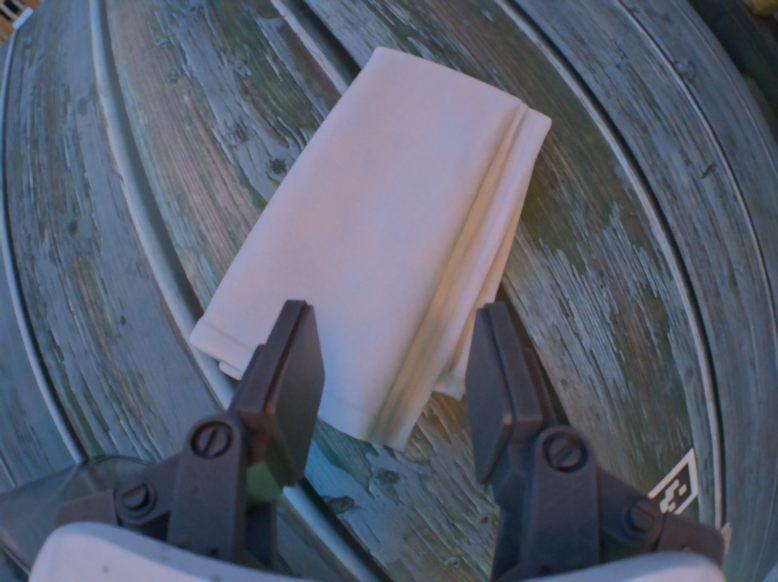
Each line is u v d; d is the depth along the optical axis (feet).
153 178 0.722
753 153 0.826
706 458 0.776
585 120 0.775
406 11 0.761
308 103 0.743
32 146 0.699
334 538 0.721
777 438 0.809
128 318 0.711
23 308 0.690
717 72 0.831
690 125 0.801
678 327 0.775
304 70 0.744
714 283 0.788
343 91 0.747
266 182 0.734
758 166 0.826
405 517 0.730
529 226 0.758
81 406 0.696
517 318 0.752
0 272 0.685
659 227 0.778
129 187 0.718
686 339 0.776
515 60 0.770
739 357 0.791
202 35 0.735
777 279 0.816
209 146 0.730
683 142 0.795
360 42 0.753
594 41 0.789
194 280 0.722
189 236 0.724
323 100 0.744
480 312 0.287
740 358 0.791
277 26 0.744
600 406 0.757
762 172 0.827
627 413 0.761
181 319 0.719
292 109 0.741
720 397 0.782
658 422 0.766
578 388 0.755
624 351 0.764
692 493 0.771
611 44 0.793
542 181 0.763
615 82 0.786
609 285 0.765
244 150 0.734
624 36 0.799
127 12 0.724
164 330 0.716
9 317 0.685
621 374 0.762
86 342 0.703
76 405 0.695
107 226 0.713
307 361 0.289
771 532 0.817
